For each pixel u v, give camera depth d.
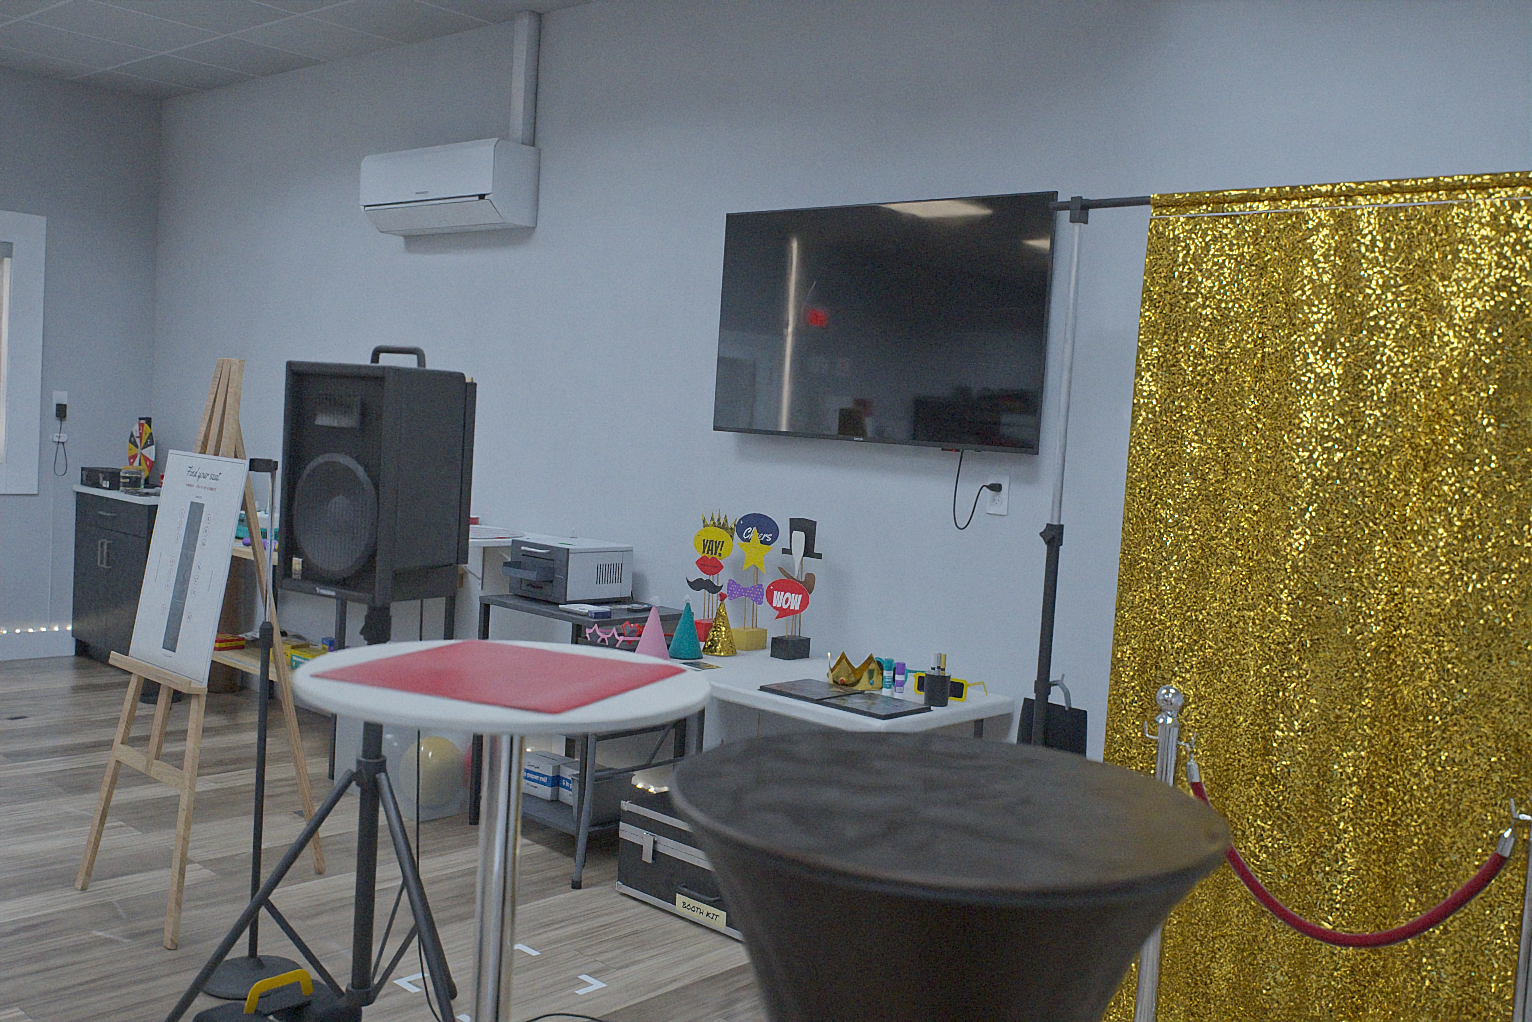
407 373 2.713
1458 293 2.766
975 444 3.910
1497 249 2.720
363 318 6.139
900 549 4.191
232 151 6.920
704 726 4.744
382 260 6.038
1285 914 2.788
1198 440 3.158
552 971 3.640
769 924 1.401
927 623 4.126
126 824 4.612
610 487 5.059
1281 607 2.993
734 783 1.525
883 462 4.233
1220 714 3.126
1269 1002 3.021
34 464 7.096
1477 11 3.121
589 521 5.136
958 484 4.051
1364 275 2.903
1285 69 3.409
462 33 5.648
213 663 6.630
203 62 6.488
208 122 7.086
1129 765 3.259
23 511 7.095
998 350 3.859
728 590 4.449
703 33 4.737
